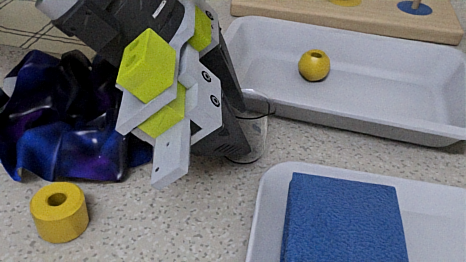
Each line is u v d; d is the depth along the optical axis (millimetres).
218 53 314
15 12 517
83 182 320
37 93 370
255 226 278
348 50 455
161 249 280
